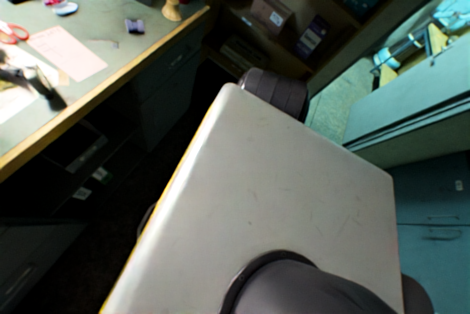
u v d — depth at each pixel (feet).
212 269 0.296
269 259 0.329
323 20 3.935
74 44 1.794
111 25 2.020
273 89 0.711
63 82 1.637
